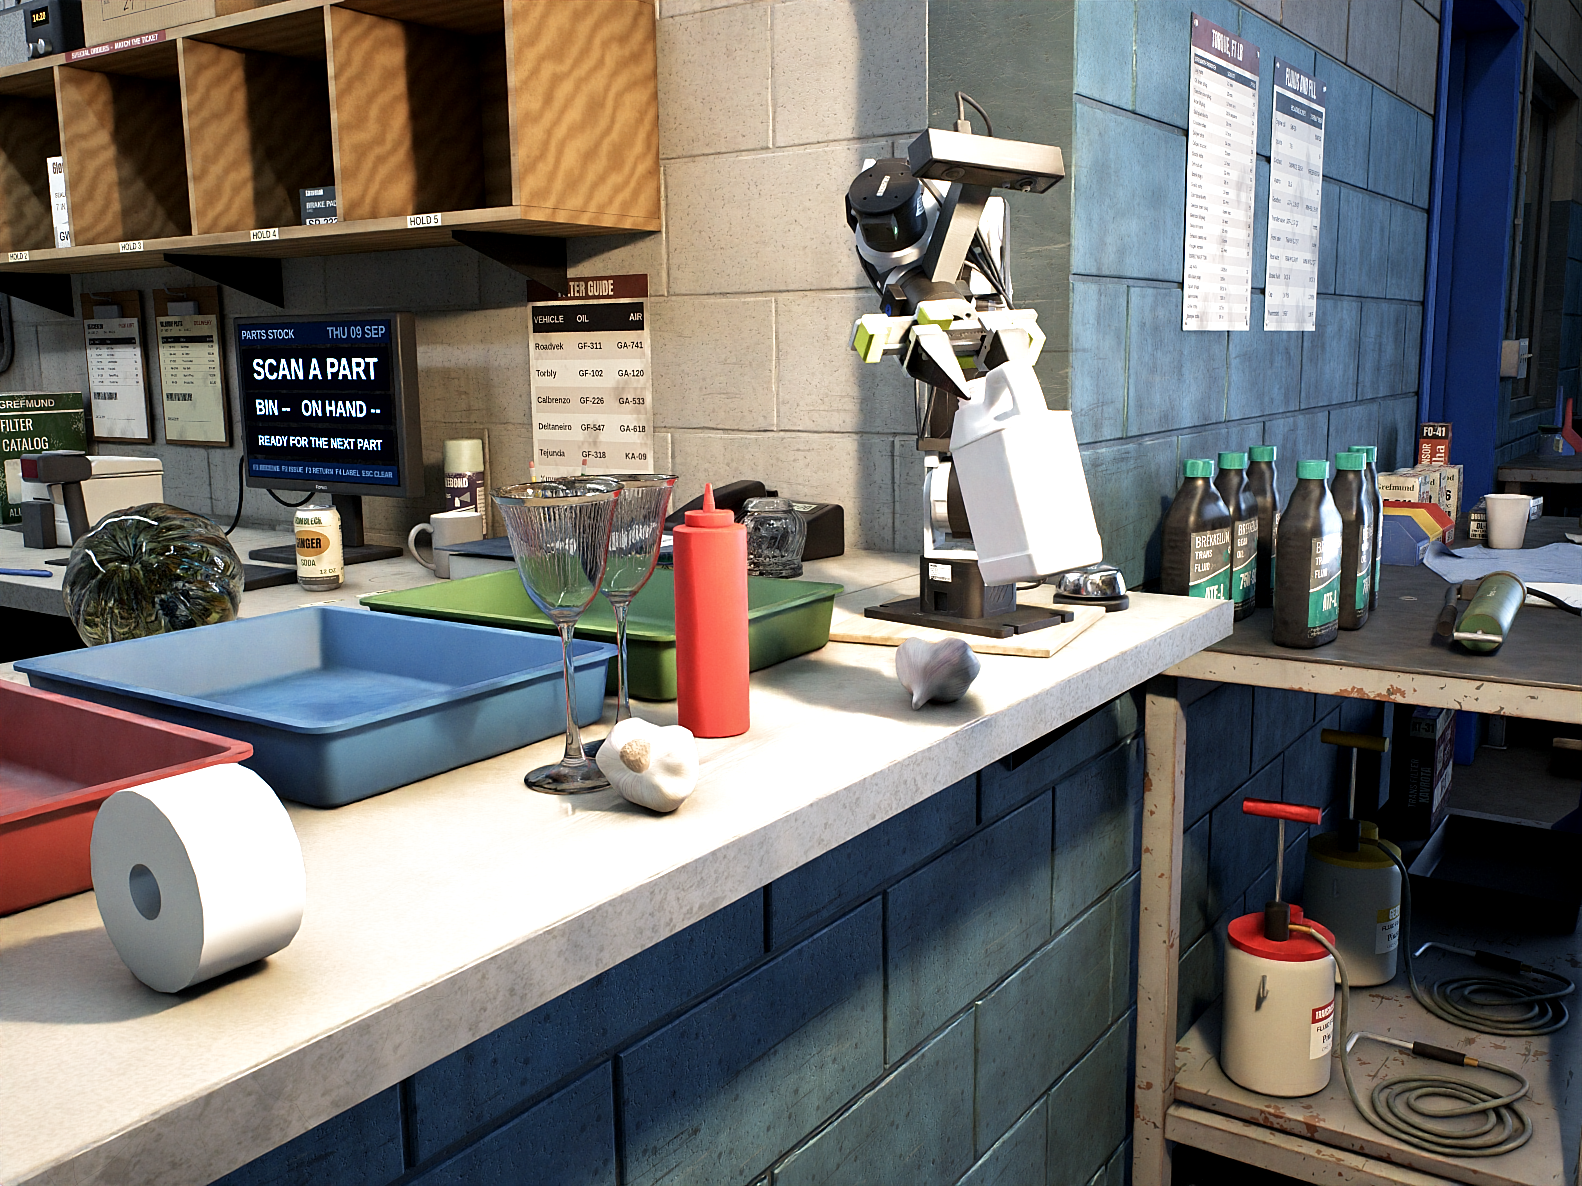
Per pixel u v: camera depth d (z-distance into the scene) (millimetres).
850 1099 1420
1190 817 2217
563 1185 1074
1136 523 1927
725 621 1074
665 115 2176
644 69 2146
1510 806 3936
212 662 1238
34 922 753
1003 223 1380
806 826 929
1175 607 1595
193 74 2345
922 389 1997
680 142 2168
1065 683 1257
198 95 2356
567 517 917
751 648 1290
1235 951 2023
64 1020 641
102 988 673
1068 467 1034
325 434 2426
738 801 936
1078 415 1737
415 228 2094
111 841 674
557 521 917
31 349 3277
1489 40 4004
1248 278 2225
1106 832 1930
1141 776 2023
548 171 2000
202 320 2873
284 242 2323
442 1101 965
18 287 3048
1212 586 1888
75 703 974
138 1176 555
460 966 691
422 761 983
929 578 1475
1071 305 1699
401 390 2308
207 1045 616
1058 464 1032
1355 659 1757
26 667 1089
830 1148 1396
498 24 2264
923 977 1527
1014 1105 1752
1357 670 1745
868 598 1680
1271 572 2092
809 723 1127
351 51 2155
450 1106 972
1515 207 4213
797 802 933
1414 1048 2123
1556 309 5312
